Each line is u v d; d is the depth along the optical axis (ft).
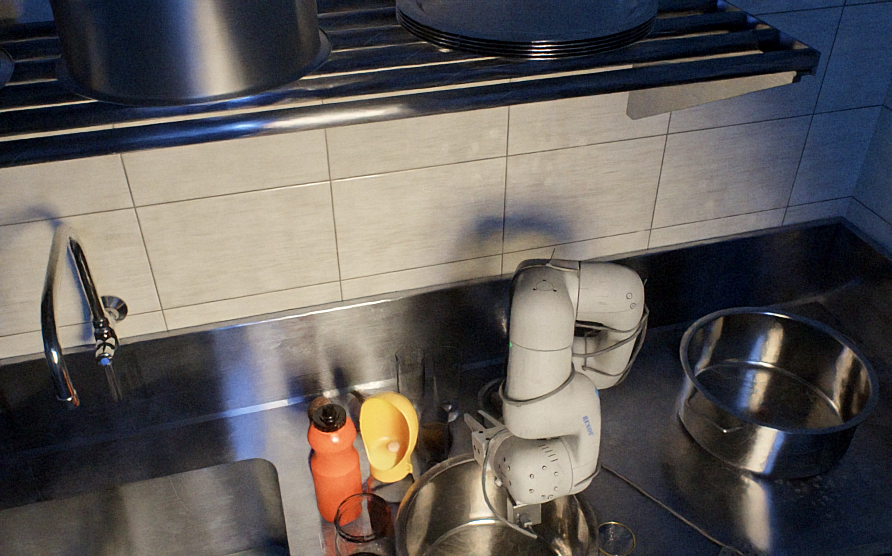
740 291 5.552
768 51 3.295
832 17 4.576
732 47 3.229
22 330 4.296
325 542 4.168
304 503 4.369
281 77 2.845
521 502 3.685
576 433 3.419
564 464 3.453
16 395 4.420
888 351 5.210
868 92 4.963
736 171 5.033
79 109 2.685
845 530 4.218
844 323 5.563
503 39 2.901
